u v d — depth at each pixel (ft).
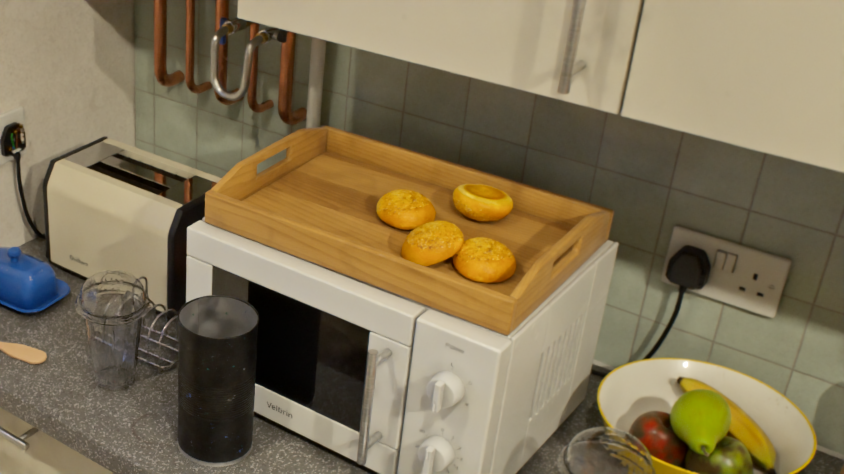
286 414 5.092
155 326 5.831
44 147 6.592
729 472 4.605
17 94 6.294
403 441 4.699
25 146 6.389
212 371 4.738
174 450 5.074
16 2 6.072
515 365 4.389
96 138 6.910
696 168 4.950
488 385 4.314
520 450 4.798
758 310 4.972
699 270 4.995
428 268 4.441
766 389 4.929
